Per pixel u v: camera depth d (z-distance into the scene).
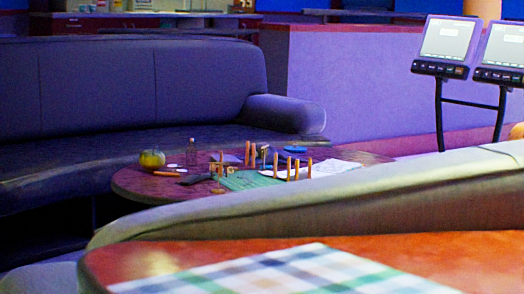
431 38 4.019
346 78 6.042
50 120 4.018
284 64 5.670
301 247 1.348
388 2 10.978
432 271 1.263
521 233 1.494
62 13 8.256
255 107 4.755
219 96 4.715
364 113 6.230
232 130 4.528
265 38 5.780
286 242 1.373
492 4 7.335
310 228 1.410
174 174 2.959
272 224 1.394
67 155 3.662
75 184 3.572
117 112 4.315
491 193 1.497
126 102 4.347
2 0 8.334
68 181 3.535
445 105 6.882
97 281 1.135
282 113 4.615
